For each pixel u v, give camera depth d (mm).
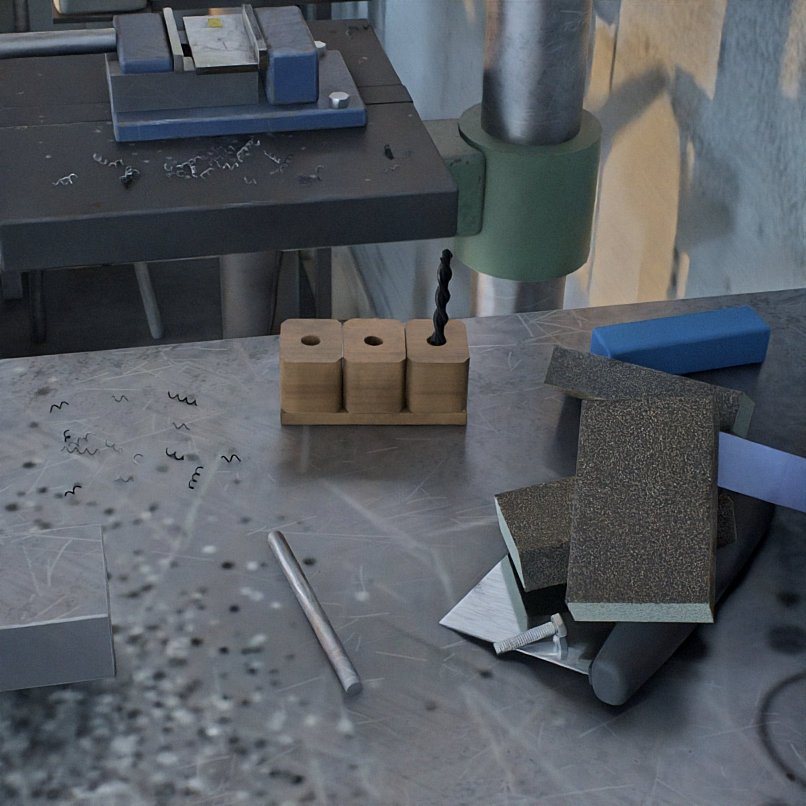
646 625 671
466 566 741
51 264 934
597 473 692
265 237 954
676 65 1179
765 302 956
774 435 838
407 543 754
